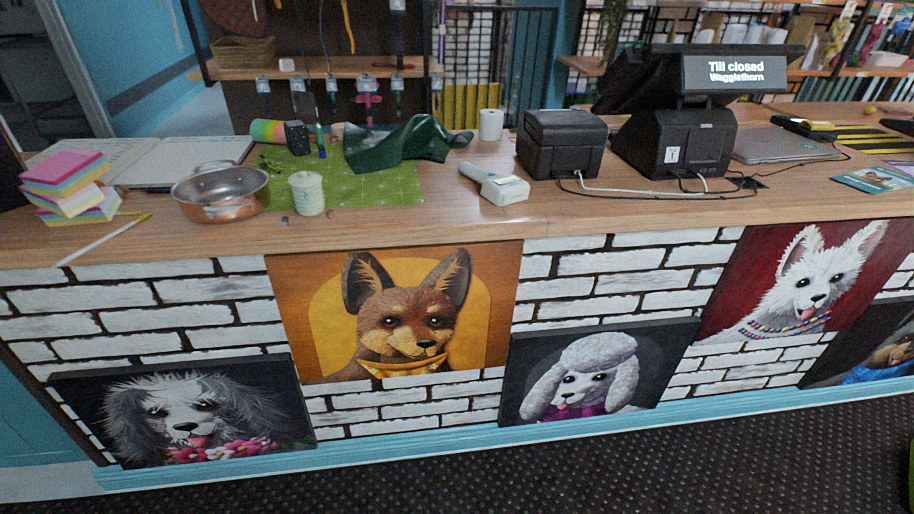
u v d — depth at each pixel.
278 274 0.888
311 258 0.876
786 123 1.390
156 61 4.051
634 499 1.297
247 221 0.859
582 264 1.024
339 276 0.914
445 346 1.093
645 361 1.258
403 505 1.271
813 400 1.571
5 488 1.275
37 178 0.742
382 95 2.718
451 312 1.024
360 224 0.858
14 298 0.861
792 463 1.399
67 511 1.230
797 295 1.176
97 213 0.825
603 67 2.394
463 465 1.376
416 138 1.216
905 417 1.547
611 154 1.200
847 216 1.004
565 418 1.384
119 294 0.890
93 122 3.231
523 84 3.346
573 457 1.405
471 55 4.719
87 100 3.126
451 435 1.366
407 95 2.740
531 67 3.142
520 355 1.158
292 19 2.399
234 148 1.146
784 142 1.265
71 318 0.910
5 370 1.032
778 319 1.230
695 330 1.204
